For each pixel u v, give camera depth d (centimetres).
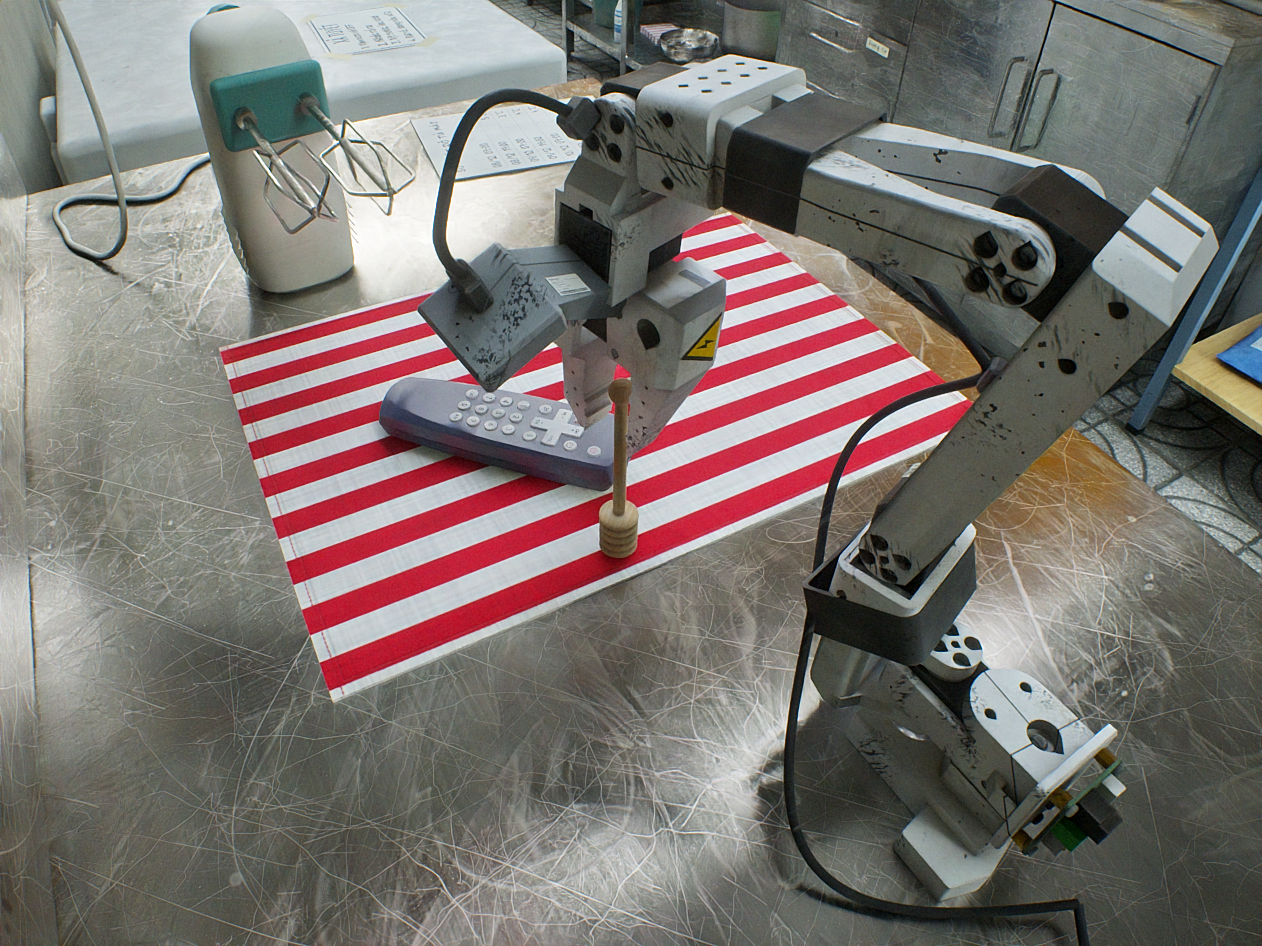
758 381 55.7
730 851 33.8
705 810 35.1
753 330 59.8
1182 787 35.8
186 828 33.7
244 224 58.0
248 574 43.4
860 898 31.7
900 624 29.8
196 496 47.3
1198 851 33.6
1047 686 39.6
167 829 33.6
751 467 49.8
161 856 32.7
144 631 40.6
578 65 341.7
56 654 39.4
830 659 34.5
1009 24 162.1
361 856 33.2
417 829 34.1
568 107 26.6
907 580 28.6
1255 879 32.6
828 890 32.7
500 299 27.8
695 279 32.5
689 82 26.0
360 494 47.5
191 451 50.0
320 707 38.0
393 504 47.0
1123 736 37.6
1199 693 39.3
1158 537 46.7
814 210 23.7
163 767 35.5
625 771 36.3
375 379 54.9
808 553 45.4
